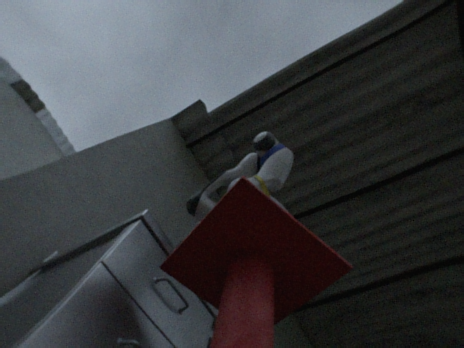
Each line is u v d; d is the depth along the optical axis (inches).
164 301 28.08
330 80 93.77
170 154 91.98
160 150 86.90
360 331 134.80
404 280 118.51
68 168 50.48
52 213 43.31
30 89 168.14
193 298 32.84
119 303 22.84
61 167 49.01
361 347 139.71
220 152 108.02
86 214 49.88
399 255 114.84
